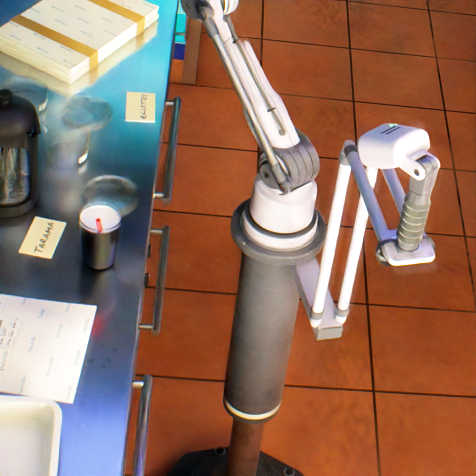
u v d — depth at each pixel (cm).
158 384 304.4
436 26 457.4
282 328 233.8
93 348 194.7
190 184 365.1
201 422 297.7
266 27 437.0
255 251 218.6
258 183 218.4
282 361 240.4
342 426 304.7
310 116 401.3
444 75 433.3
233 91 404.4
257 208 218.3
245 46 214.5
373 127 402.7
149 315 321.8
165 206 355.7
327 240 199.3
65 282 204.6
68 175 225.4
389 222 367.9
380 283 347.0
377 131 162.0
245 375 240.2
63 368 188.9
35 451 176.9
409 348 329.5
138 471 187.7
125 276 208.3
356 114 406.6
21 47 247.6
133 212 220.9
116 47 257.6
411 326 336.0
